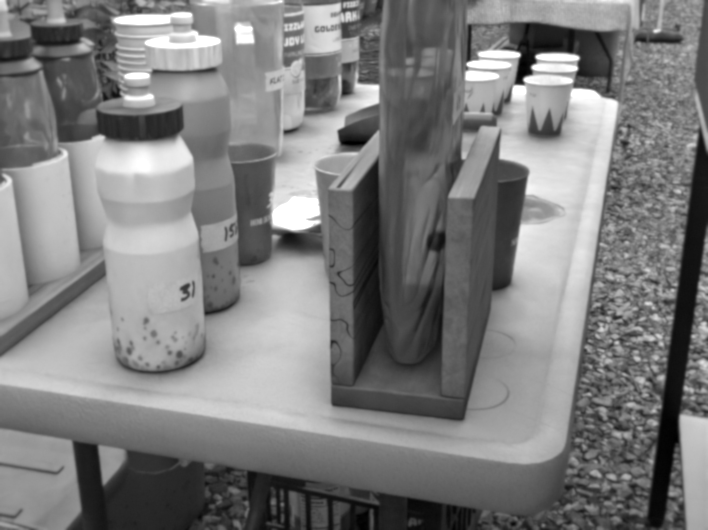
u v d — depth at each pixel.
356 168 0.690
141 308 0.734
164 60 0.780
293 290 0.912
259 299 0.892
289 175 1.269
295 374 0.756
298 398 0.721
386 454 0.667
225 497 1.847
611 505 1.819
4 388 0.746
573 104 1.667
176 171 0.707
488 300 0.828
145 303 0.733
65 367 0.768
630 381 2.282
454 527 1.572
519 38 5.028
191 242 0.739
